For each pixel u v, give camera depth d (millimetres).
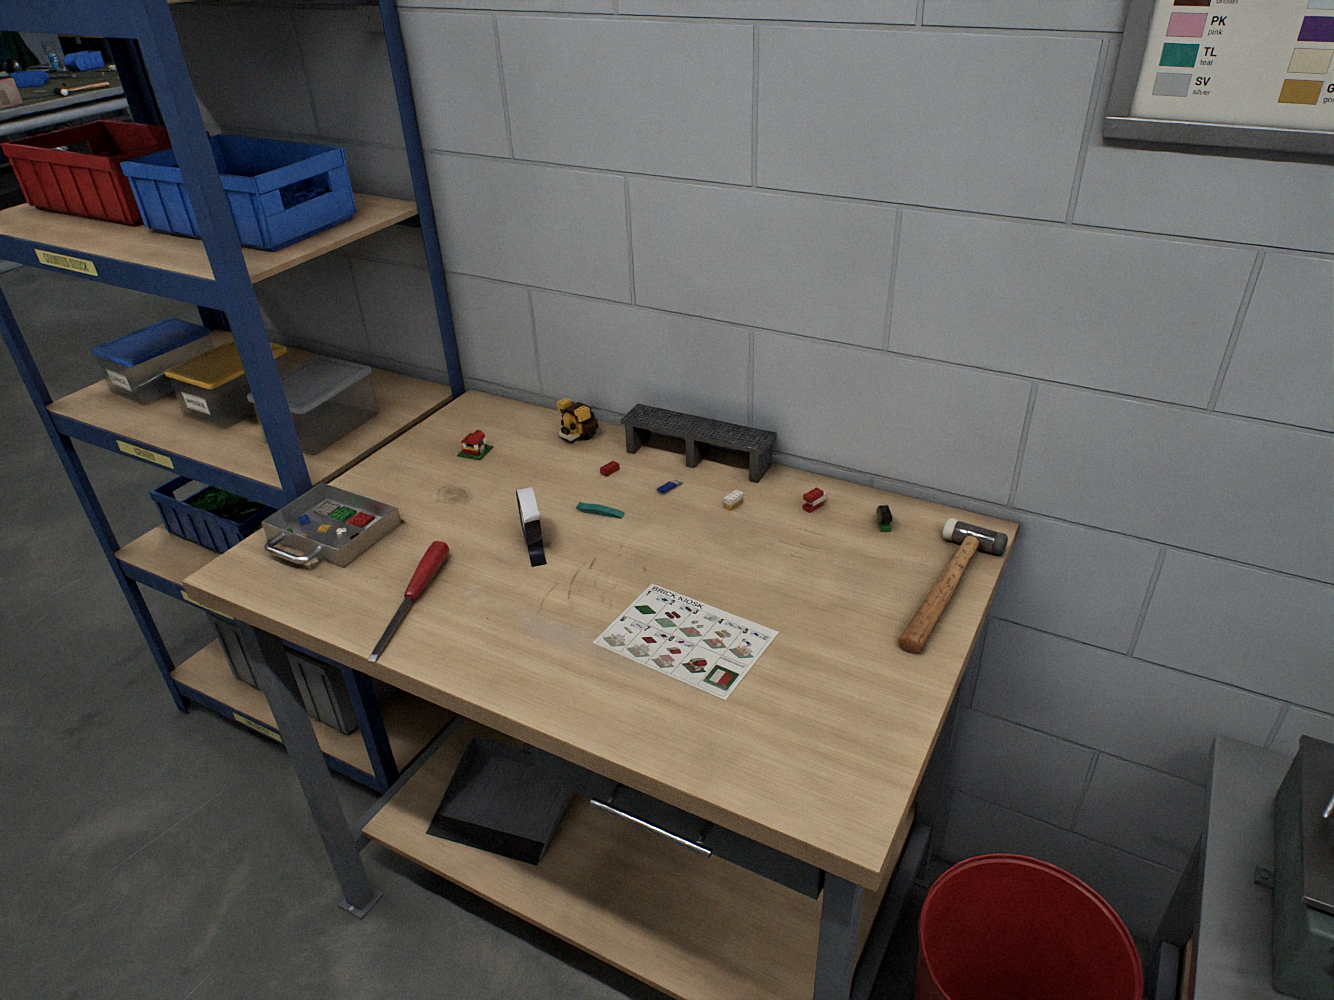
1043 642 1575
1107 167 1166
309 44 1669
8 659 2589
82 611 2751
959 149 1238
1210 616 1407
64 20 1275
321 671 2039
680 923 1667
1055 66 1137
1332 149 1040
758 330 1529
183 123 1267
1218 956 1156
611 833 1827
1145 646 1486
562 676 1229
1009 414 1395
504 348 1825
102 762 2273
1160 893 1737
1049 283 1271
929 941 1503
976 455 1456
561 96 1481
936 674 1210
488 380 1892
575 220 1590
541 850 1794
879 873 978
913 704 1169
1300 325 1154
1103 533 1421
